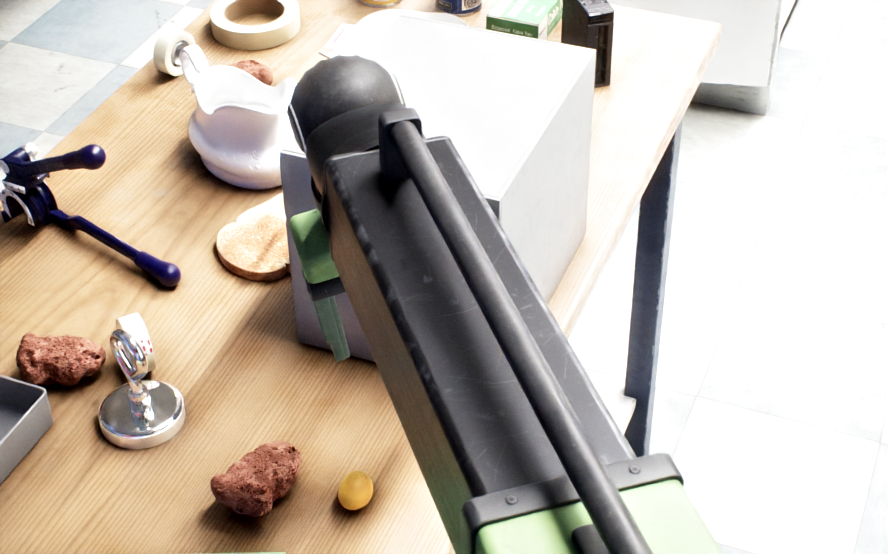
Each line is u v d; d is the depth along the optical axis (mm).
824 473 2296
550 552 586
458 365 687
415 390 702
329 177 821
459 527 667
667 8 2947
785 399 2430
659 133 1652
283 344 1380
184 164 1622
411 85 1325
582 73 1340
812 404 2419
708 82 3034
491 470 633
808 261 2719
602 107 1698
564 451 593
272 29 1809
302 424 1295
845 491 2266
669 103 1702
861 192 2889
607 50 1705
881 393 2437
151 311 1423
